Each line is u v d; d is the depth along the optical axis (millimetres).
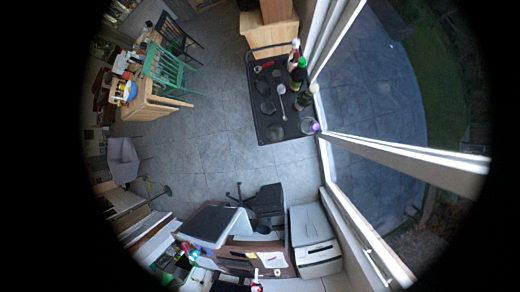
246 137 1271
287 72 603
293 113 584
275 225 1170
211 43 1384
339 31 451
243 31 531
